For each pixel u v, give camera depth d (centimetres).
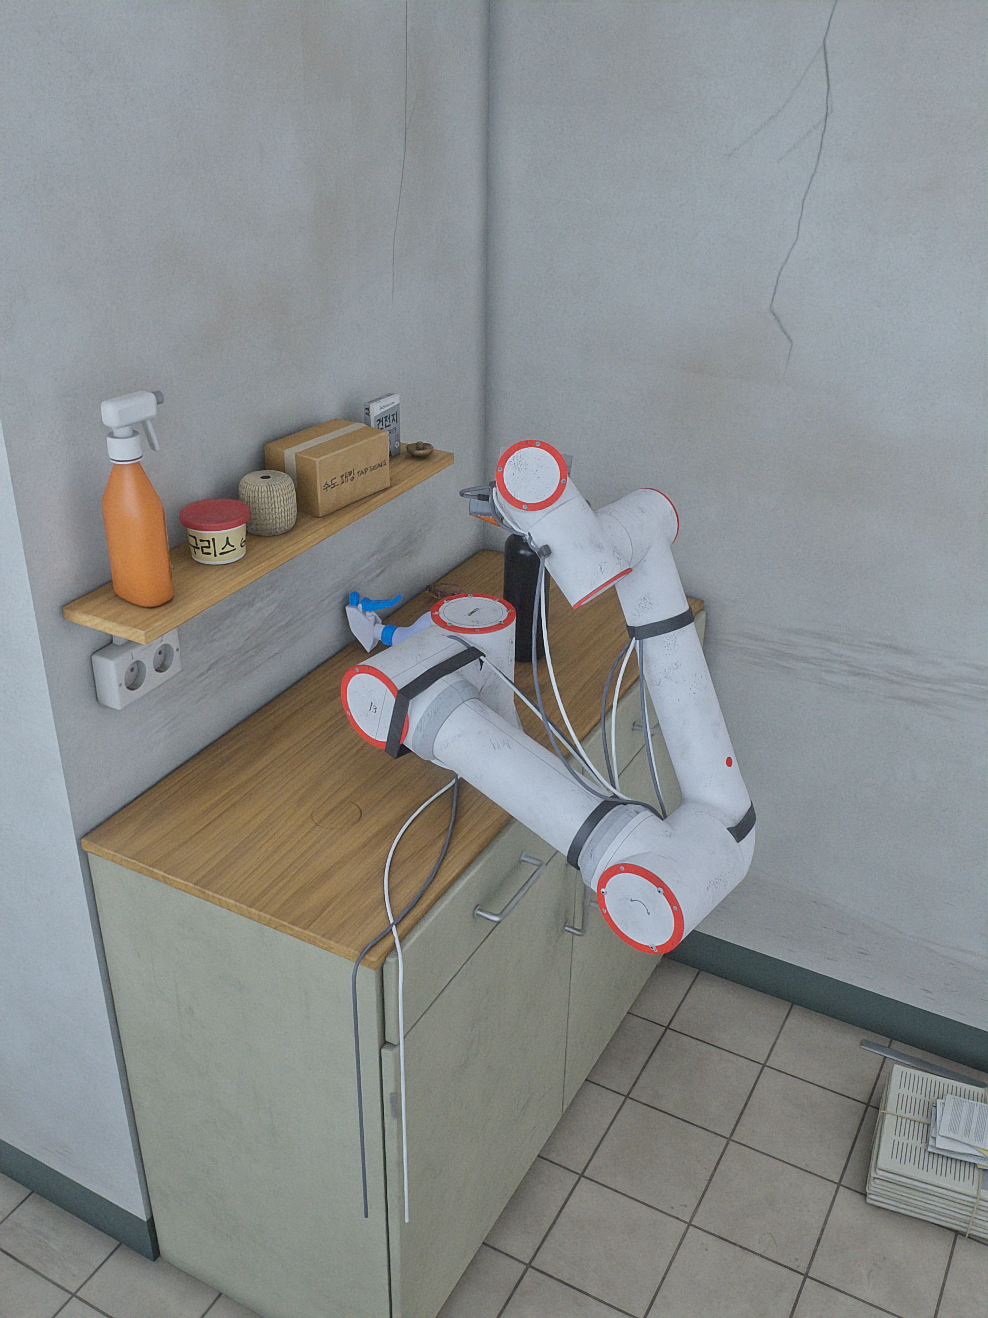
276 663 190.8
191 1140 180.2
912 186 180.0
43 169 130.4
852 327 192.5
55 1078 190.5
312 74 164.7
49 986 179.4
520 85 201.7
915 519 200.3
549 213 208.6
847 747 223.5
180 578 154.5
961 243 180.0
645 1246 204.7
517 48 199.4
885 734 218.7
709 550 220.4
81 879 163.4
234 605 178.0
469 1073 173.1
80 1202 204.7
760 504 212.1
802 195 187.9
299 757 177.3
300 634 194.7
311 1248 176.7
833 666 218.1
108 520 144.3
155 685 160.8
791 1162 219.7
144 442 153.8
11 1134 206.6
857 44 175.6
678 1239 205.9
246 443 171.5
